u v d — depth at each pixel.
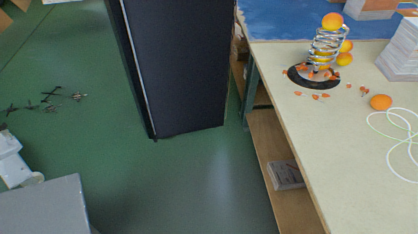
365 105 1.120
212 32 1.295
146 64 1.330
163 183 1.642
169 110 1.648
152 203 1.544
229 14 1.243
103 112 2.084
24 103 2.136
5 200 0.726
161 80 1.441
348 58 1.279
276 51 1.422
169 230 1.433
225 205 1.548
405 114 1.087
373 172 0.874
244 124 1.975
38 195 0.740
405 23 1.141
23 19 3.252
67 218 0.695
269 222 1.481
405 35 1.144
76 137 1.890
